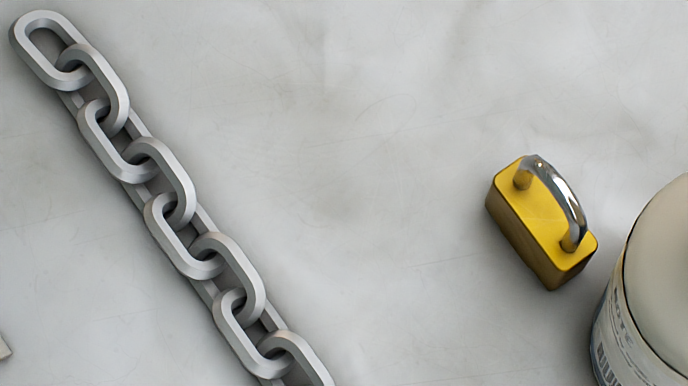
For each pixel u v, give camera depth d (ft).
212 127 2.273
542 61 2.295
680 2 2.315
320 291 2.223
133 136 2.247
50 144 2.267
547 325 2.214
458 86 2.287
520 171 2.051
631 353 1.893
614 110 2.280
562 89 2.286
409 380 2.198
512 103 2.282
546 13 2.310
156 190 2.253
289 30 2.304
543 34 2.304
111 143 2.267
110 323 2.213
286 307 2.219
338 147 2.267
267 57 2.295
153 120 2.275
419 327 2.213
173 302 2.220
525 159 2.026
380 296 2.222
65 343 2.207
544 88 2.287
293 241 2.238
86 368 2.200
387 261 2.233
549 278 2.161
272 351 2.168
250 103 2.281
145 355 2.204
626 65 2.294
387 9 2.311
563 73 2.291
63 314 2.216
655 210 1.797
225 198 2.251
